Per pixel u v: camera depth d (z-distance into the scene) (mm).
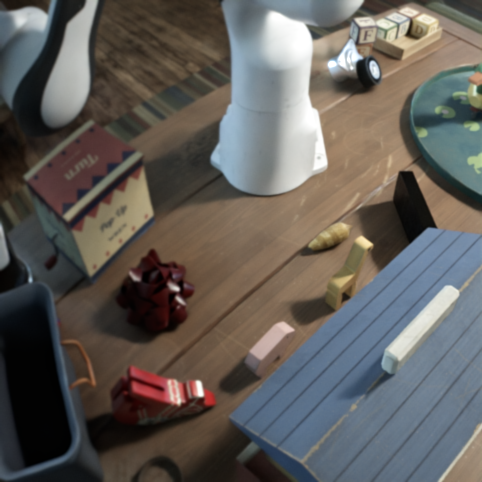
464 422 476
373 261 754
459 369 486
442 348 480
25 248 603
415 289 525
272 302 675
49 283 588
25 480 332
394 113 968
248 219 746
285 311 672
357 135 908
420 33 1140
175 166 772
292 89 675
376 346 467
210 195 755
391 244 780
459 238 583
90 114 1820
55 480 393
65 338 552
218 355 610
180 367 585
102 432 501
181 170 770
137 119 1855
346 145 886
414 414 446
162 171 760
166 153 784
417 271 550
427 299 507
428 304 463
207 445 538
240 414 430
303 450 383
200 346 610
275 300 678
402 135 934
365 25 991
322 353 476
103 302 602
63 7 318
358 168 859
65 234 552
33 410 474
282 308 673
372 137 913
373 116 949
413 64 1087
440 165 875
